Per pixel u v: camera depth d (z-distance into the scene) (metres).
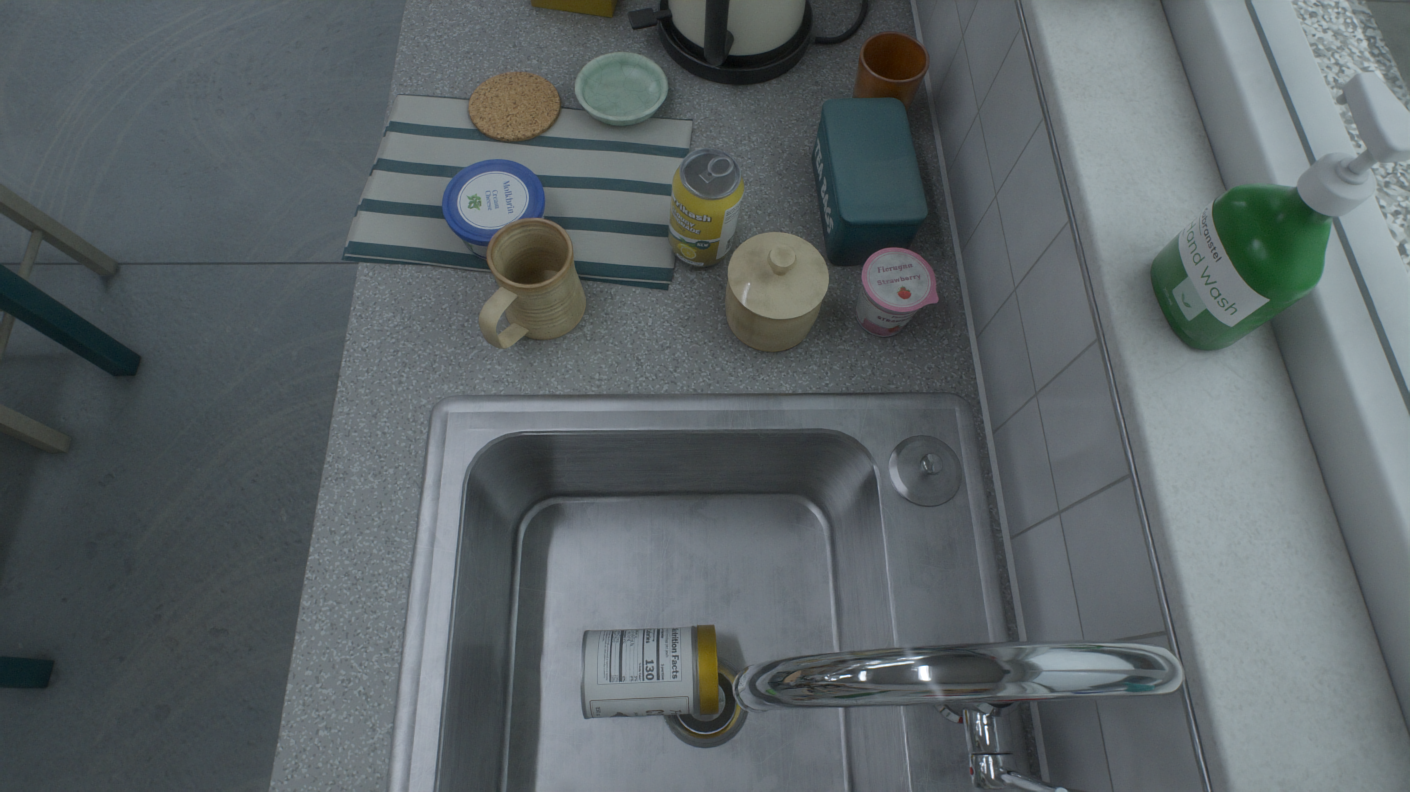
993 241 0.704
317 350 1.707
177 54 2.011
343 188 1.873
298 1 2.100
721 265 0.773
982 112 0.725
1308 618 0.435
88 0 2.069
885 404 0.719
